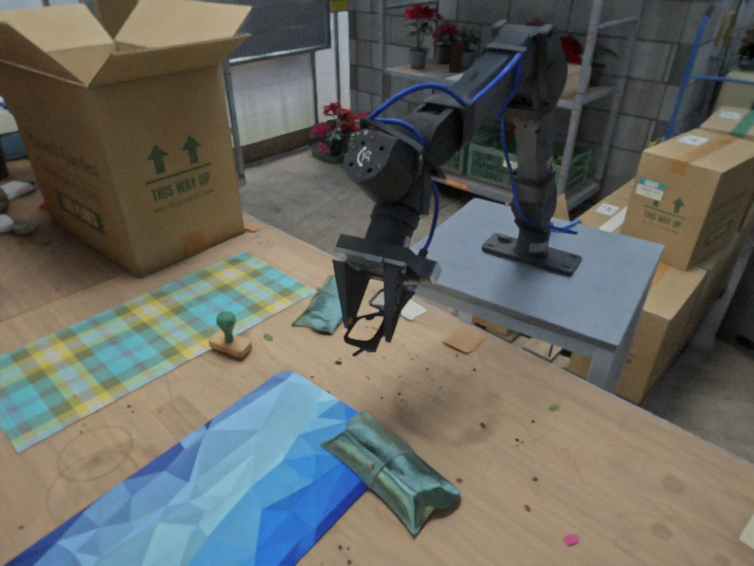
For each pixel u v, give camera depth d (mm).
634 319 1185
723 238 1970
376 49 4183
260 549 570
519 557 565
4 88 1081
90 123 882
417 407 748
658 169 1797
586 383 787
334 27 4231
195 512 607
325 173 3969
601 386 881
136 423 724
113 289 1006
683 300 1699
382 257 616
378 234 638
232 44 917
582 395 766
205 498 623
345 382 791
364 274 682
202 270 1060
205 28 1062
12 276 1046
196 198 1070
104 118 880
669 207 1812
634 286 972
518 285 976
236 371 812
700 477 648
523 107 819
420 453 680
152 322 915
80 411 741
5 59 998
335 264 650
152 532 587
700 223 1751
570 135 2697
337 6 4064
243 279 1031
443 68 3386
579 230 1162
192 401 759
